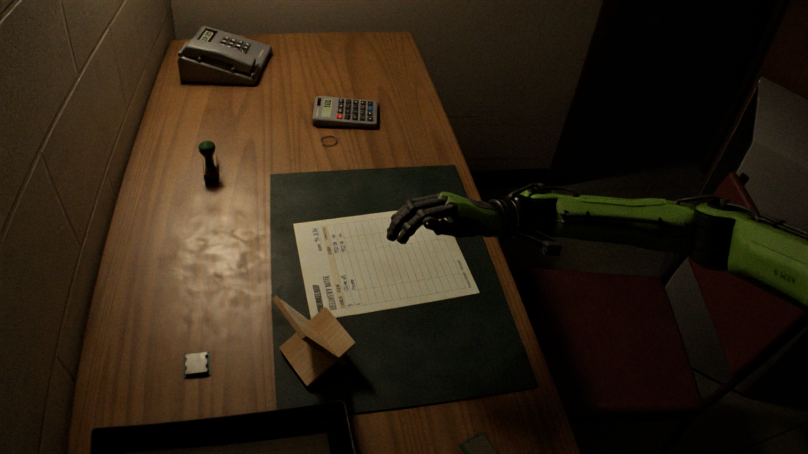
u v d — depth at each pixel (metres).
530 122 2.056
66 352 0.678
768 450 1.497
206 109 1.186
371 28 1.649
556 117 2.063
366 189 1.045
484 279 0.917
